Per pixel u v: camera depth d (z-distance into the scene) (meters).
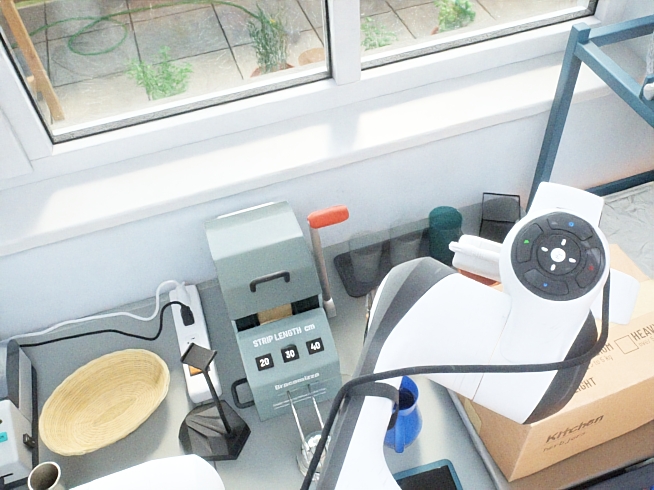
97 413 1.126
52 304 1.261
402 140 1.196
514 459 0.900
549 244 0.484
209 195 1.138
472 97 1.264
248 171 1.155
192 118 1.184
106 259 1.222
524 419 0.522
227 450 1.047
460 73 1.304
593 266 0.474
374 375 0.485
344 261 1.319
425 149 1.290
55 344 1.230
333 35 1.152
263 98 1.213
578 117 1.372
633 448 0.991
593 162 1.504
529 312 0.489
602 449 0.992
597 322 0.909
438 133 1.213
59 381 1.176
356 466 0.454
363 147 1.183
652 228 1.378
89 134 1.161
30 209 1.118
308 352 1.025
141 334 1.235
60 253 1.175
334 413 0.492
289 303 1.106
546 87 1.274
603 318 0.527
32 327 1.289
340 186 1.287
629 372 0.857
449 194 1.416
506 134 1.337
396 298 0.537
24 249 1.090
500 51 1.296
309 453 1.014
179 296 1.208
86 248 1.187
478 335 0.518
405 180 1.337
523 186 1.482
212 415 1.093
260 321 1.116
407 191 1.363
